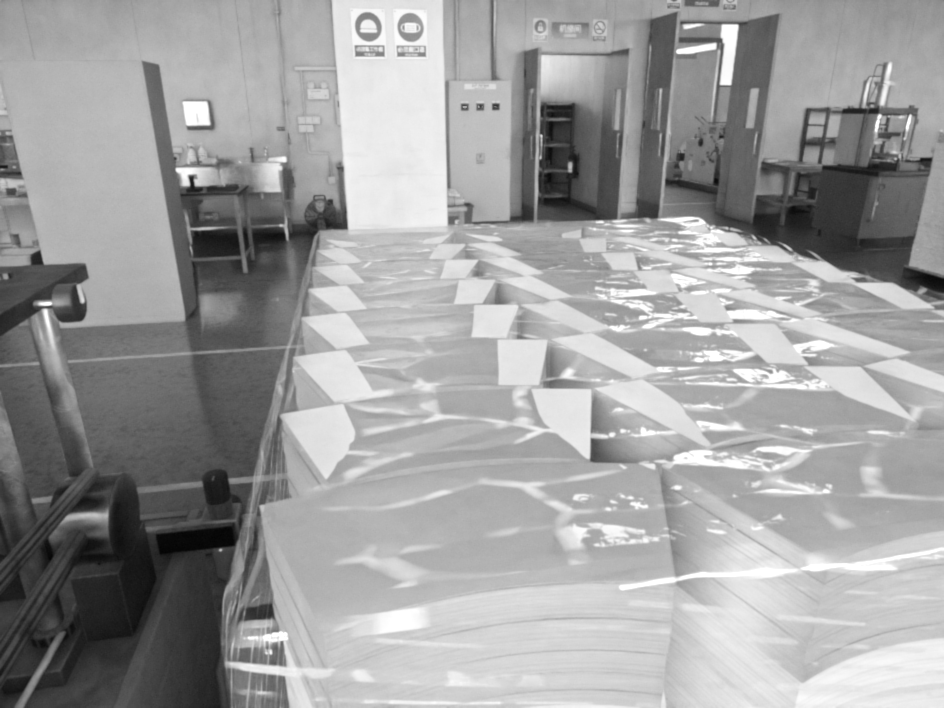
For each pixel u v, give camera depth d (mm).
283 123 8181
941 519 406
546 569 364
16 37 7377
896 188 7314
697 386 601
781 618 400
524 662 372
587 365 673
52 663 685
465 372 636
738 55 9016
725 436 509
